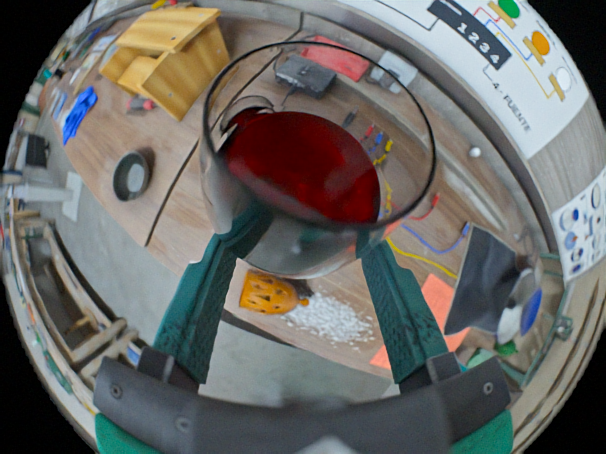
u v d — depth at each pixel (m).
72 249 1.055
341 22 0.359
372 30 0.344
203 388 0.488
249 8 0.369
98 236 1.101
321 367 0.516
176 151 0.410
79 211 1.061
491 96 0.194
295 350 0.507
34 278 0.551
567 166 0.145
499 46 0.115
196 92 0.388
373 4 0.170
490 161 0.467
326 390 0.521
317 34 0.420
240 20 0.402
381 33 0.340
